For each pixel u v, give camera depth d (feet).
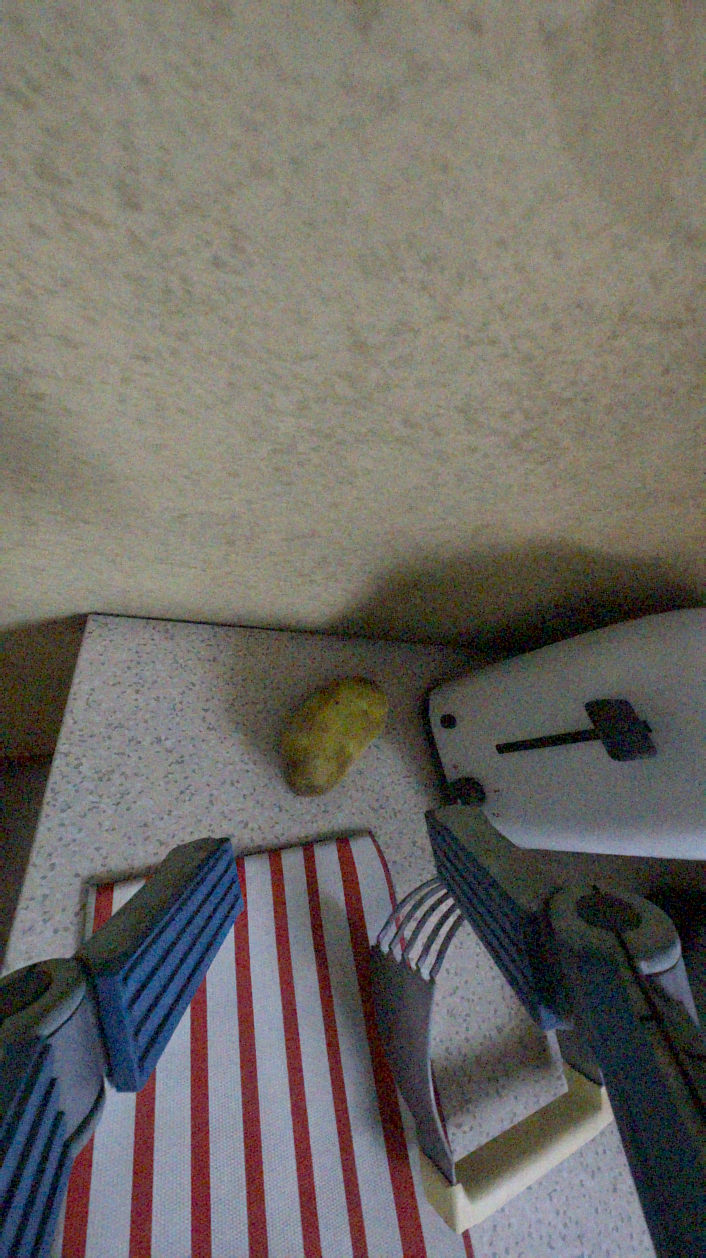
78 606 0.843
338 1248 0.533
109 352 0.380
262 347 0.388
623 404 0.485
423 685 1.145
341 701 0.829
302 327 0.374
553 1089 0.739
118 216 0.294
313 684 0.997
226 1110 0.558
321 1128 0.586
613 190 0.303
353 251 0.324
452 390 0.448
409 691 1.112
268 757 0.854
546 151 0.281
